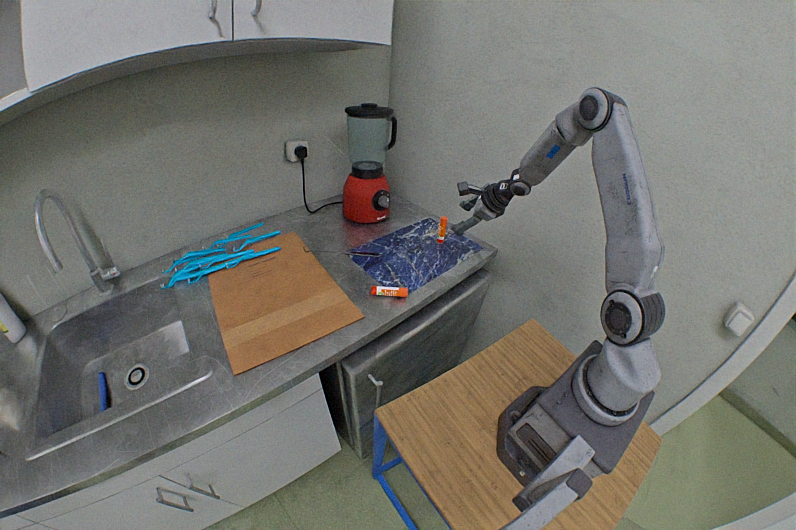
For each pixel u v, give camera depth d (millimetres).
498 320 1028
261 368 474
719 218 363
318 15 456
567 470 252
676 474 772
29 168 316
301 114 843
